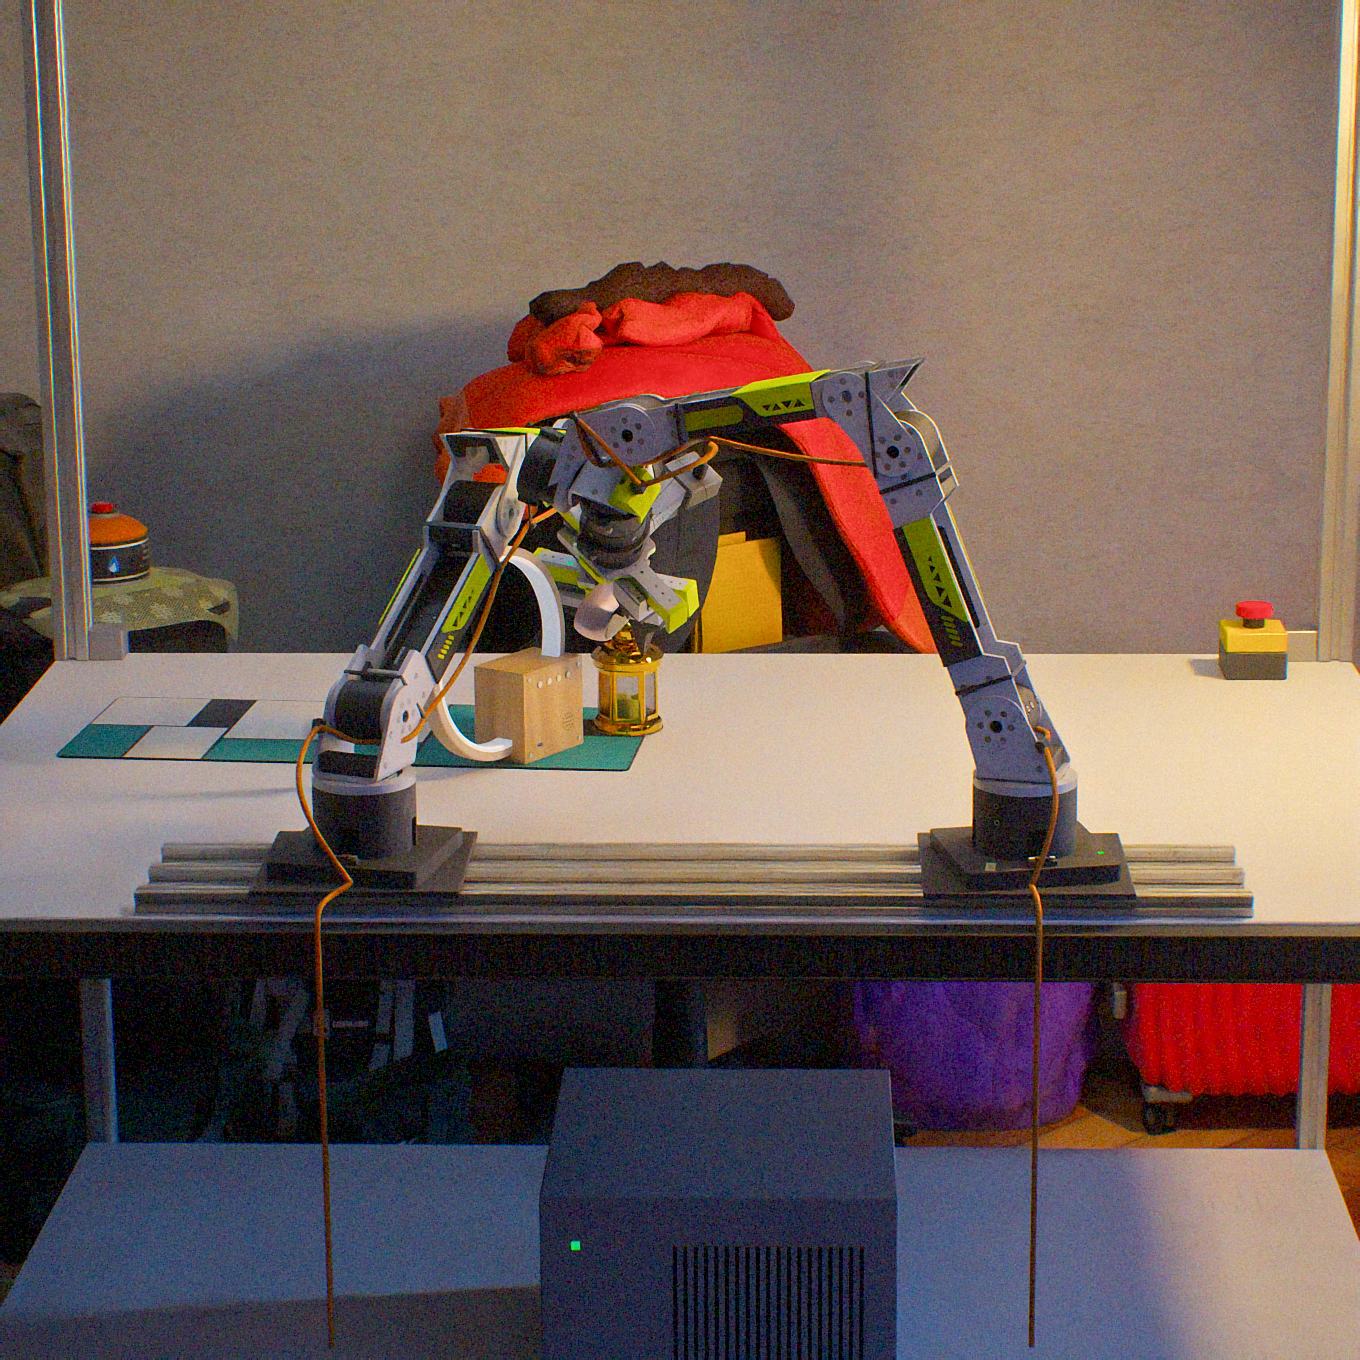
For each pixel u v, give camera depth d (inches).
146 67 189.40
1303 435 194.79
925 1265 153.16
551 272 192.24
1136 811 137.51
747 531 177.32
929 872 126.58
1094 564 196.41
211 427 194.09
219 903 125.95
